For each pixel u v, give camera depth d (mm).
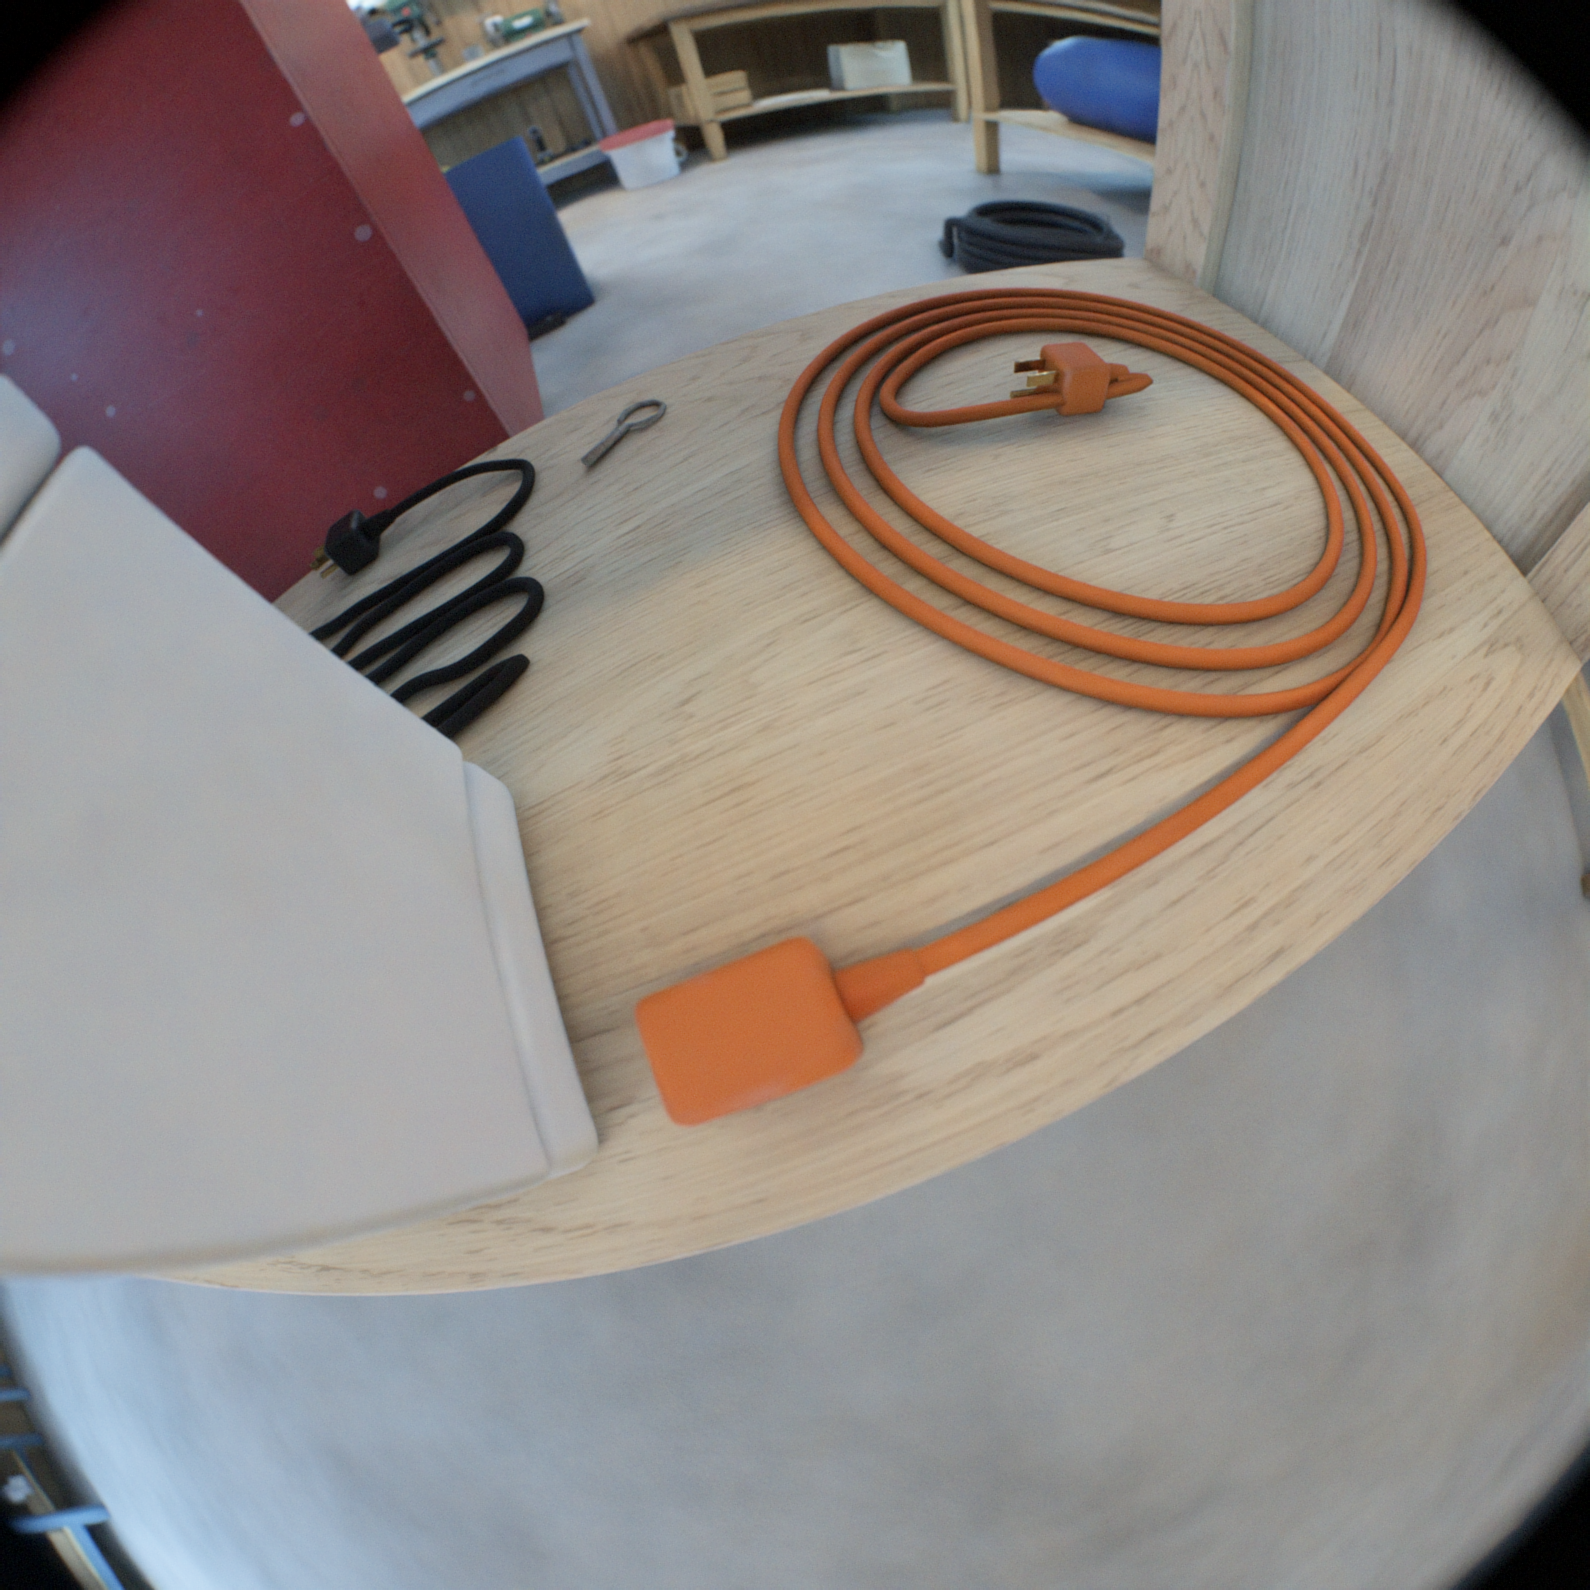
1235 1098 349
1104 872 141
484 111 1406
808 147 1566
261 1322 398
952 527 202
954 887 165
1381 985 340
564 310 1033
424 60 1000
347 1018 87
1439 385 151
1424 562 156
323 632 271
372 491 393
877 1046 153
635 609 226
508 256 865
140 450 238
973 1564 224
